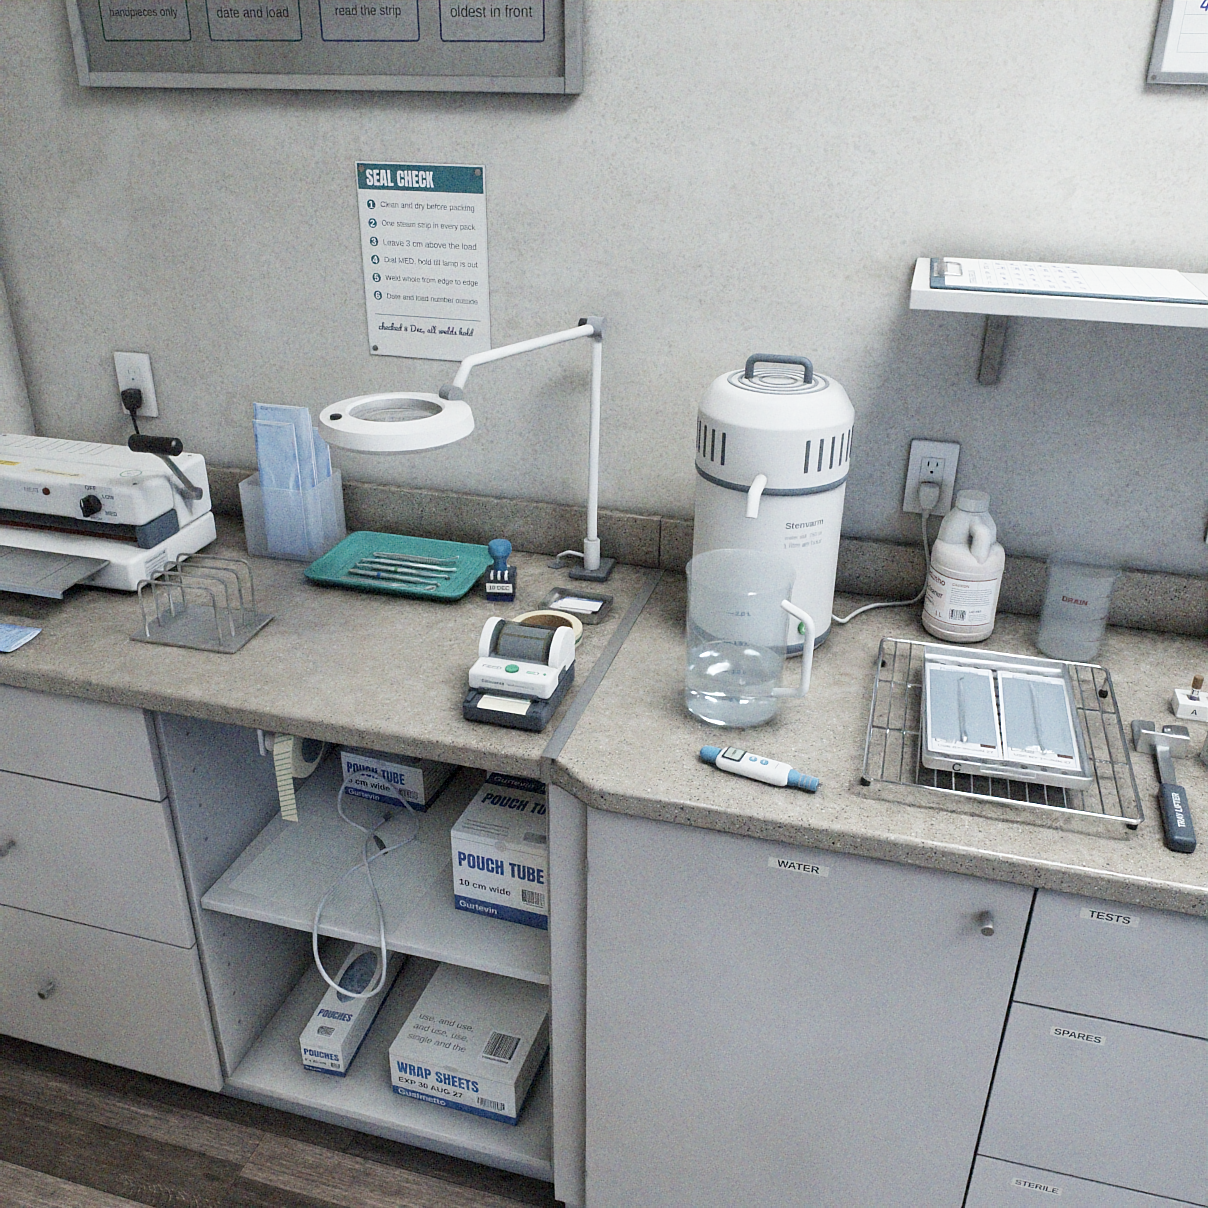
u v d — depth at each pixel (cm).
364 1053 196.0
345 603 175.8
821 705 149.5
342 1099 187.3
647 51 157.5
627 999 148.7
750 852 133.2
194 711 151.1
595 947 146.3
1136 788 127.9
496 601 176.9
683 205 164.9
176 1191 184.5
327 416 149.0
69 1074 205.5
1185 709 146.6
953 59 147.6
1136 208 149.0
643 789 132.1
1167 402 157.9
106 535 183.2
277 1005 204.1
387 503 197.9
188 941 175.7
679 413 178.4
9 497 181.2
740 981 142.0
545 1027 192.3
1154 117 144.1
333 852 185.7
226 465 206.4
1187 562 166.3
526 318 178.8
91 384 207.2
